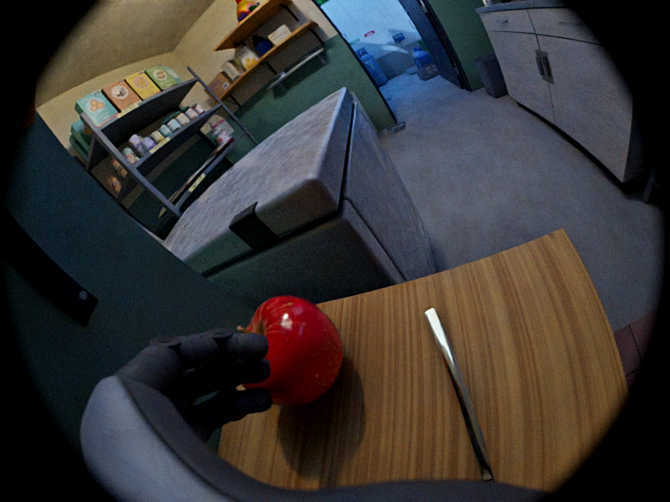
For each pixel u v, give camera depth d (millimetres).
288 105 2376
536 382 79
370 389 139
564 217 731
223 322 238
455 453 81
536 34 558
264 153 624
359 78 2077
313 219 320
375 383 140
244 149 2551
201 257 422
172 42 1585
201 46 1789
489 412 87
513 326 109
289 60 1979
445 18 1406
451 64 1879
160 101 1283
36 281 78
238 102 2358
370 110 2334
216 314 234
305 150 372
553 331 89
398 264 458
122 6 567
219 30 1668
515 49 838
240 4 1268
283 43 1639
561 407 60
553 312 95
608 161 524
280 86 2169
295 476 114
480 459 64
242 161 847
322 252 361
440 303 151
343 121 479
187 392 79
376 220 423
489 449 72
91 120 725
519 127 1225
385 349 153
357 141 516
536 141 1061
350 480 97
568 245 107
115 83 867
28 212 78
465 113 1740
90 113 727
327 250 356
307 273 407
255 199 356
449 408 102
